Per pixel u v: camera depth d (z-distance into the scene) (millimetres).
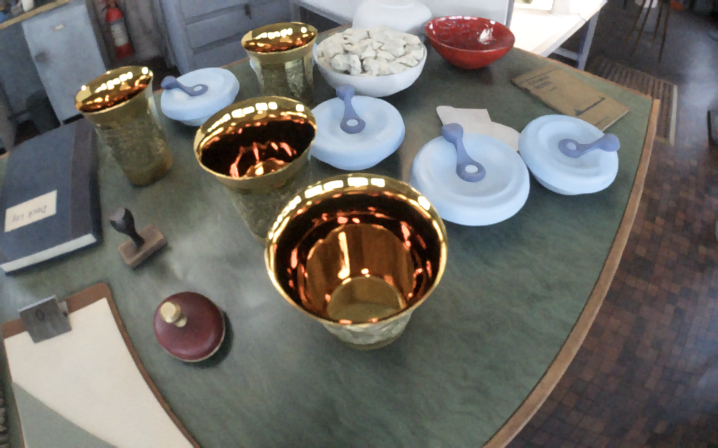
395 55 546
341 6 1358
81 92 301
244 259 278
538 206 348
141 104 317
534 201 355
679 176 1324
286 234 193
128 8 1998
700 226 1010
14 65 1344
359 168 383
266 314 228
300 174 265
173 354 160
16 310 95
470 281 268
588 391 537
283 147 331
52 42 1309
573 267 269
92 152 358
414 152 439
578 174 327
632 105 529
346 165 364
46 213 231
